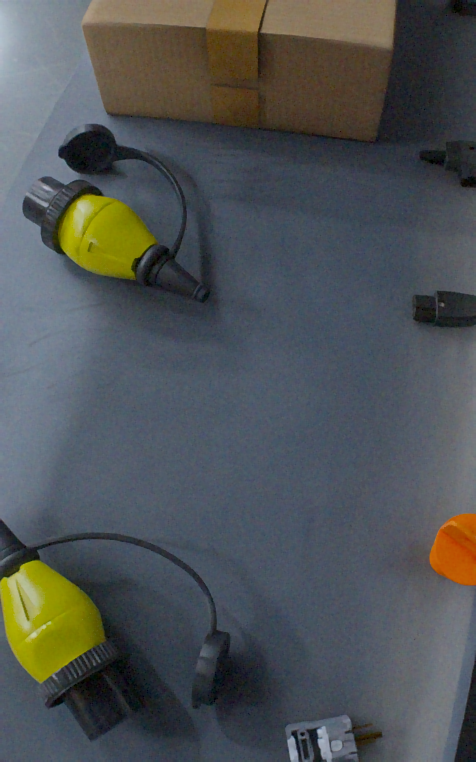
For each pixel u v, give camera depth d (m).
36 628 0.412
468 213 0.617
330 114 0.621
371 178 0.633
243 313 0.577
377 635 0.473
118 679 0.420
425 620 0.476
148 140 0.657
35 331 0.574
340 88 0.586
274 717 0.451
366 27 0.542
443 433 0.533
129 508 0.513
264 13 0.552
